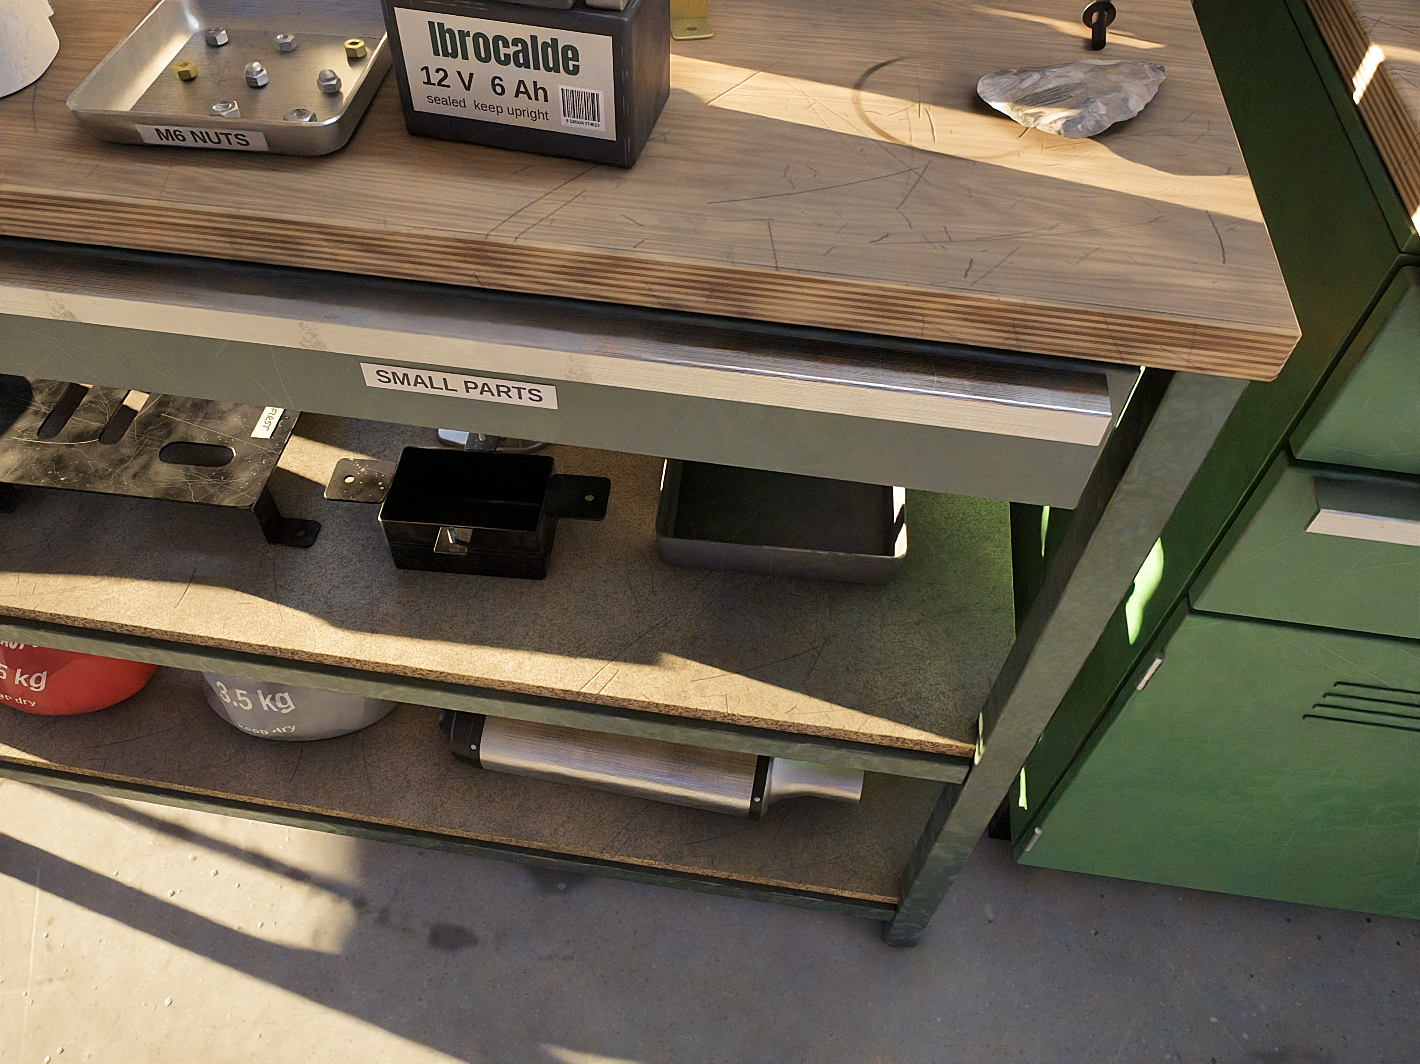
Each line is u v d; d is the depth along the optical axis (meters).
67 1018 1.034
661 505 0.845
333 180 0.472
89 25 0.558
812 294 0.446
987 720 0.742
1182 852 0.985
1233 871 1.001
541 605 0.835
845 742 0.785
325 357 0.524
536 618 0.827
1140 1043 1.049
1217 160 0.503
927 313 0.444
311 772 1.081
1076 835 0.988
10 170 0.472
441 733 1.113
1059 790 0.939
